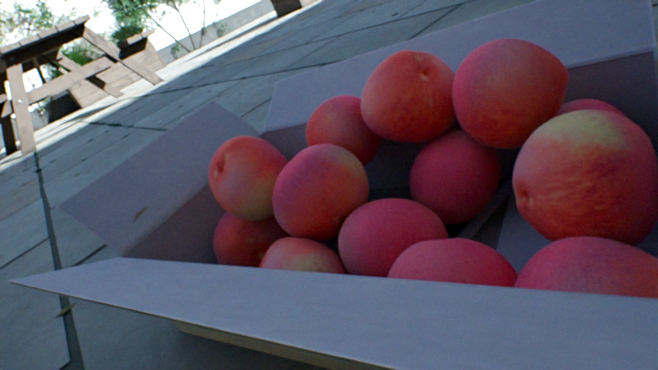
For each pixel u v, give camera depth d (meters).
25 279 0.308
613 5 0.323
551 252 0.209
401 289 0.184
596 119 0.233
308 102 0.504
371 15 1.833
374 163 0.480
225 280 0.237
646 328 0.120
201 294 0.211
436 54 0.412
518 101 0.271
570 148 0.229
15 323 0.608
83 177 1.387
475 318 0.141
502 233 0.349
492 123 0.286
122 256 0.380
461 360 0.112
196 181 0.455
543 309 0.143
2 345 0.564
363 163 0.399
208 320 0.168
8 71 3.147
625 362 0.102
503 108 0.276
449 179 0.338
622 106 0.325
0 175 2.689
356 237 0.299
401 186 0.483
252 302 0.187
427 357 0.116
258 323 0.158
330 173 0.324
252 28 5.735
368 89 0.345
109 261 0.356
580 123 0.234
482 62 0.278
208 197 0.461
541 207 0.243
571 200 0.227
